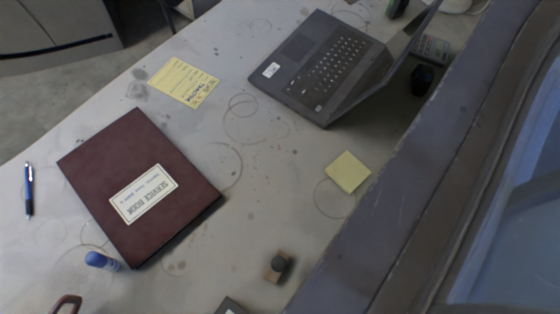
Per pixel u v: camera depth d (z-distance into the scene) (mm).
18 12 1400
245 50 863
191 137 730
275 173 704
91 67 1708
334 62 840
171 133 731
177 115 754
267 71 811
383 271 317
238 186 684
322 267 315
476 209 323
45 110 1565
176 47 850
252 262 616
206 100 779
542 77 398
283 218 659
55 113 1561
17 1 1366
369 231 335
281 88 790
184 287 586
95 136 692
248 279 601
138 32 1847
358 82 771
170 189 650
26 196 627
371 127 779
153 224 616
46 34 1516
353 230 334
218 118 758
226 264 610
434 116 410
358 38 887
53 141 699
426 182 366
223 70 826
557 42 449
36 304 553
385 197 354
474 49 476
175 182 658
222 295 585
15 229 607
